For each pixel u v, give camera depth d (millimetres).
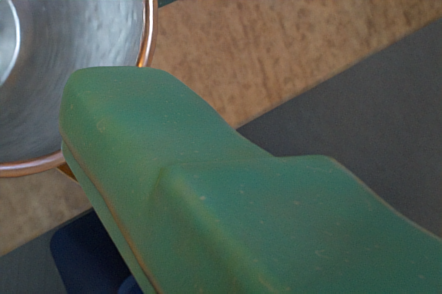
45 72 269
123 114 77
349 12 355
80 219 1056
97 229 969
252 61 329
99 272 815
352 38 355
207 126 76
